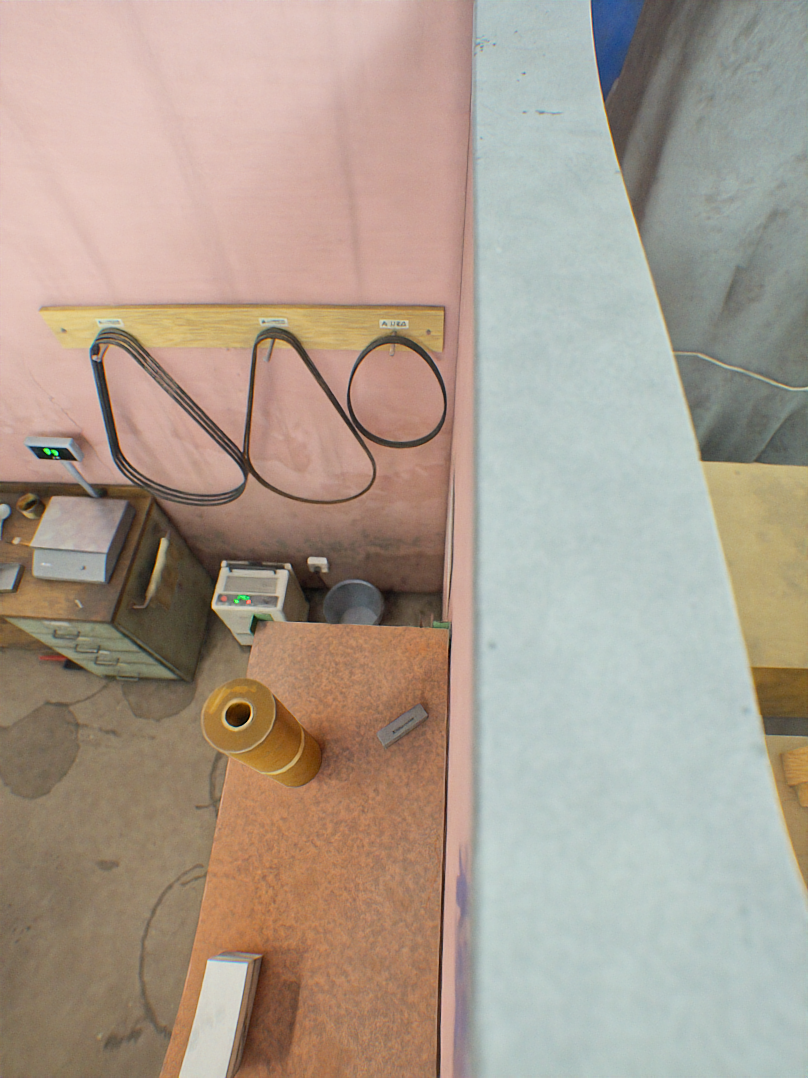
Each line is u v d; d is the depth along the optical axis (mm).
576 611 298
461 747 574
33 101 1105
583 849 243
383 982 804
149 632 2322
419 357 1593
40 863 2383
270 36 977
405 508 2277
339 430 1885
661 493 334
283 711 715
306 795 938
